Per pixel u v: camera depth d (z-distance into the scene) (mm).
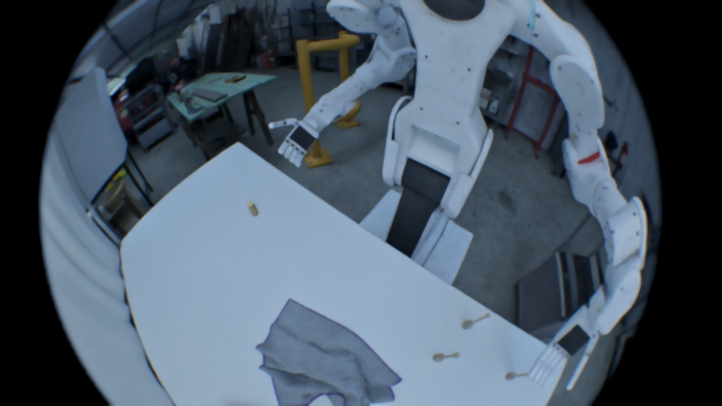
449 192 465
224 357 347
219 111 2619
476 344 362
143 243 529
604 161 184
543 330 627
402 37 433
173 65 7342
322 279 490
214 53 5702
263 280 484
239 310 430
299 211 621
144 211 1217
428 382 322
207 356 339
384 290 470
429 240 874
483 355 340
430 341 385
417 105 365
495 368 310
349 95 670
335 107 649
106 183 874
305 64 1241
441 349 369
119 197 892
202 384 283
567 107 185
